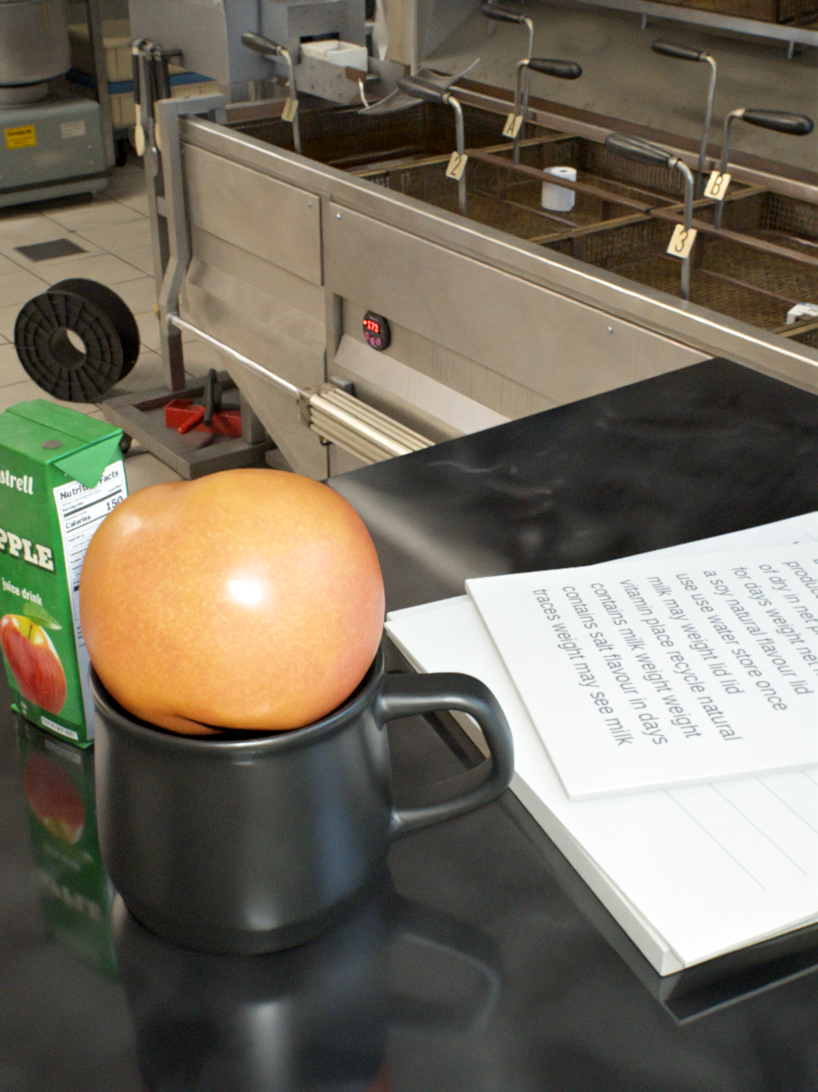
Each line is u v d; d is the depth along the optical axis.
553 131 2.761
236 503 0.404
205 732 0.437
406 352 2.379
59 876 0.482
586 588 0.613
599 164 2.684
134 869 0.441
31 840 0.497
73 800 0.516
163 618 0.398
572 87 2.769
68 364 3.804
